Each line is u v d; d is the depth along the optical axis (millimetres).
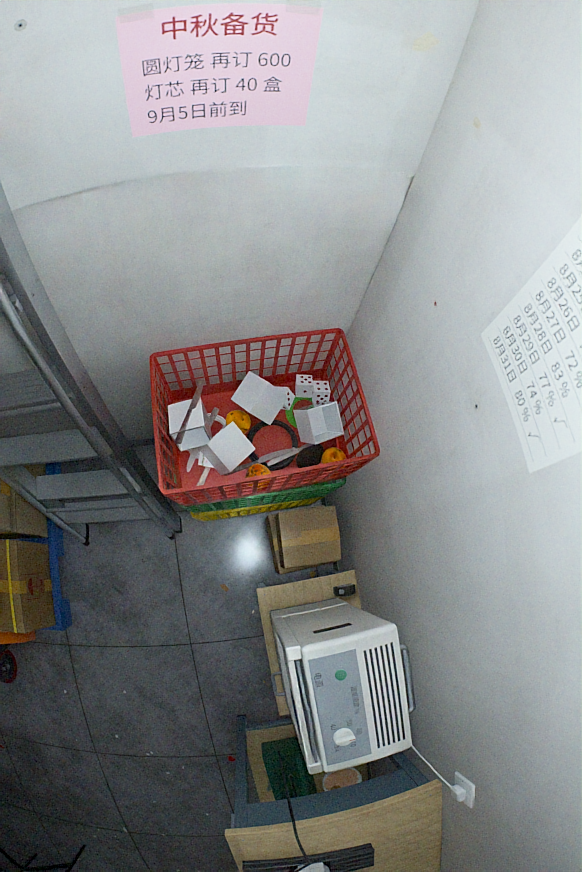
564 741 231
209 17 259
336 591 1138
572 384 316
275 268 753
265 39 302
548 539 360
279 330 983
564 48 153
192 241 640
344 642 629
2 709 1032
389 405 833
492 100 302
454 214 472
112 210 527
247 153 482
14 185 410
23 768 890
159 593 1412
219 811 971
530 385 387
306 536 1221
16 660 1172
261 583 1431
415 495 742
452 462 592
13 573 1019
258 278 775
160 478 787
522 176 314
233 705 1239
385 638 634
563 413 334
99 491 1077
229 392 1182
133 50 280
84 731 1083
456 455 578
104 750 1055
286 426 1130
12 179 398
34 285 504
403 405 762
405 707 572
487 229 409
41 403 681
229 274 747
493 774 348
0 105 276
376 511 979
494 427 471
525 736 312
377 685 592
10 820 640
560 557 335
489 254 420
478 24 241
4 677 982
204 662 1311
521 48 207
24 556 1093
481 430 503
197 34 281
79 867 566
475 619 512
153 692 1226
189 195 539
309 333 962
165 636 1340
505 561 446
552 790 197
